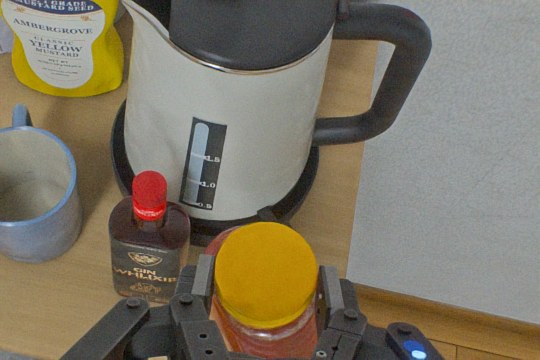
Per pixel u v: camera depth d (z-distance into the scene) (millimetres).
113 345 220
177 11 402
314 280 268
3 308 538
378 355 241
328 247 586
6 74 629
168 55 412
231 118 435
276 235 273
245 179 500
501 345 1485
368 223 1186
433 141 923
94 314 542
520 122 847
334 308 254
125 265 479
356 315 245
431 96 837
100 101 626
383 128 542
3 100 617
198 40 394
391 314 1491
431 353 228
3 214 564
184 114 444
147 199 395
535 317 1421
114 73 605
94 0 514
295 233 273
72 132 610
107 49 576
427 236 1185
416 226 1159
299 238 272
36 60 579
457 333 1487
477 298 1392
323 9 411
